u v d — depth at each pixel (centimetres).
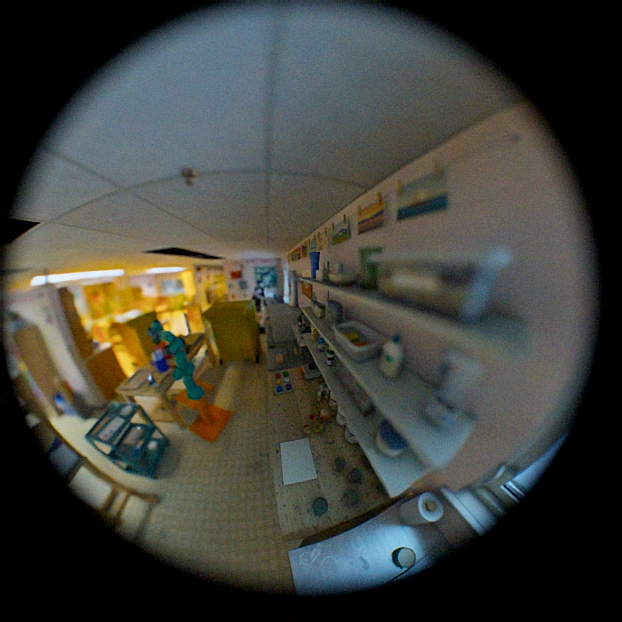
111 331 220.6
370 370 44.5
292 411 91.6
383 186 46.0
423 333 38.1
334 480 44.6
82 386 74.7
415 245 38.6
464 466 15.1
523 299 12.4
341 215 81.5
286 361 152.0
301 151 32.9
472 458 14.3
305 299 197.1
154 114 11.7
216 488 61.9
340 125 23.1
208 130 20.8
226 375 215.7
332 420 82.1
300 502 35.1
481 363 20.2
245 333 231.4
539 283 9.3
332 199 66.2
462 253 14.2
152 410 107.9
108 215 36.7
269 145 29.5
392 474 24.9
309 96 16.1
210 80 10.0
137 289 483.1
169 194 41.8
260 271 467.7
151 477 47.4
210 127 20.2
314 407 91.5
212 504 48.3
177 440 95.8
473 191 18.5
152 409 109.2
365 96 14.8
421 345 38.7
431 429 20.0
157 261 218.0
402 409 27.6
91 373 90.1
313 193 59.9
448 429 18.3
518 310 13.4
